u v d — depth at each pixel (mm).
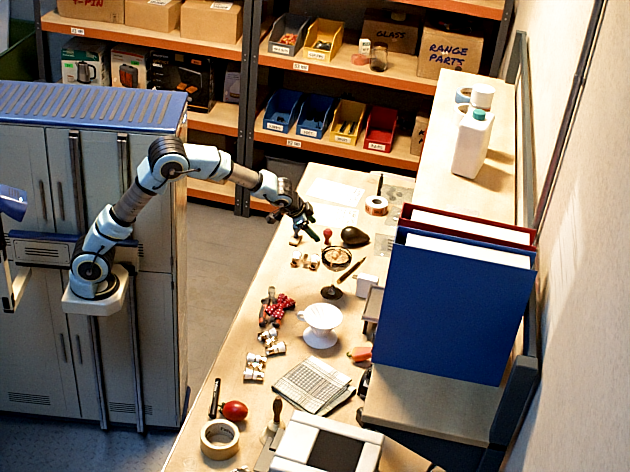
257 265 4064
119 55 4158
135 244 2317
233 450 1924
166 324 2573
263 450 1904
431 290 1405
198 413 2046
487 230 1442
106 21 4040
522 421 1367
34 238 2302
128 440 2839
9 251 2396
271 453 1899
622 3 1199
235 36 3898
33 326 2581
